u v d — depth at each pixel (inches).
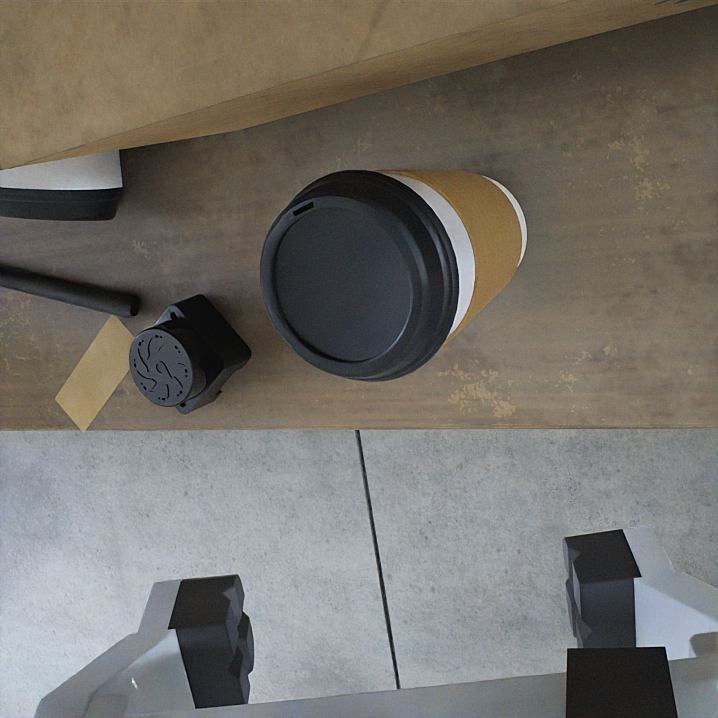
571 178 15.50
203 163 18.67
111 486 71.03
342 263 13.05
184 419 20.68
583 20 11.95
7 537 78.22
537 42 13.58
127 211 19.85
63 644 78.69
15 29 12.79
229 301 19.29
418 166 16.65
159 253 19.77
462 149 16.20
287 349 18.96
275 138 17.79
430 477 58.28
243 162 18.25
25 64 12.88
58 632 78.56
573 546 6.86
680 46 14.18
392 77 14.05
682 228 14.91
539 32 12.38
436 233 12.67
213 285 19.36
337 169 17.38
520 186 15.92
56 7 12.38
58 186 17.74
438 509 58.64
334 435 60.66
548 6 9.59
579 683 5.00
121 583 73.42
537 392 16.79
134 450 68.95
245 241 18.72
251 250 18.71
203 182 18.79
